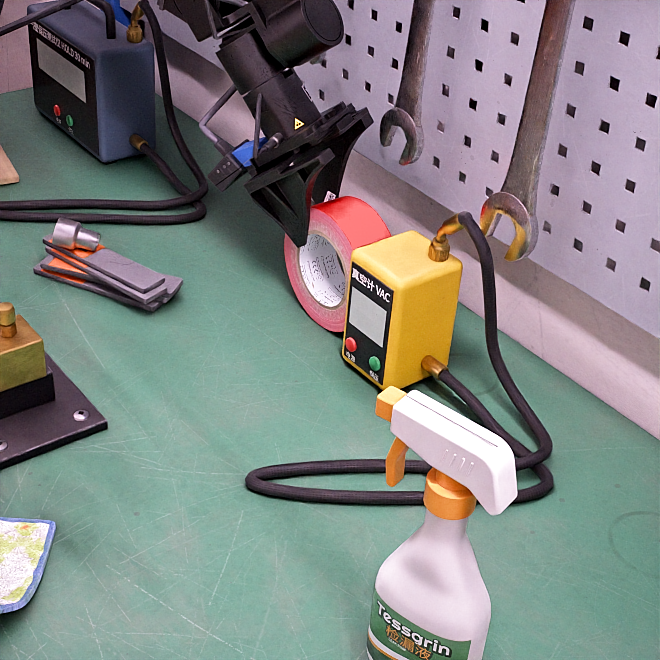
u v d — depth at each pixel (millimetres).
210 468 958
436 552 711
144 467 954
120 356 1082
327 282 1158
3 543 865
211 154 1457
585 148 954
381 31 1121
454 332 1154
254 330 1133
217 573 860
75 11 1432
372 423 1023
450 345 1072
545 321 1114
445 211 1185
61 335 1103
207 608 831
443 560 711
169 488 934
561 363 1113
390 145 1165
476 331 1158
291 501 931
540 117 919
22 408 985
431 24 999
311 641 812
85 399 1008
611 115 921
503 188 975
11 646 790
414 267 1003
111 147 1395
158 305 1152
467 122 1061
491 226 999
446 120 1084
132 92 1374
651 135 895
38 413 987
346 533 905
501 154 1038
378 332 1024
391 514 927
